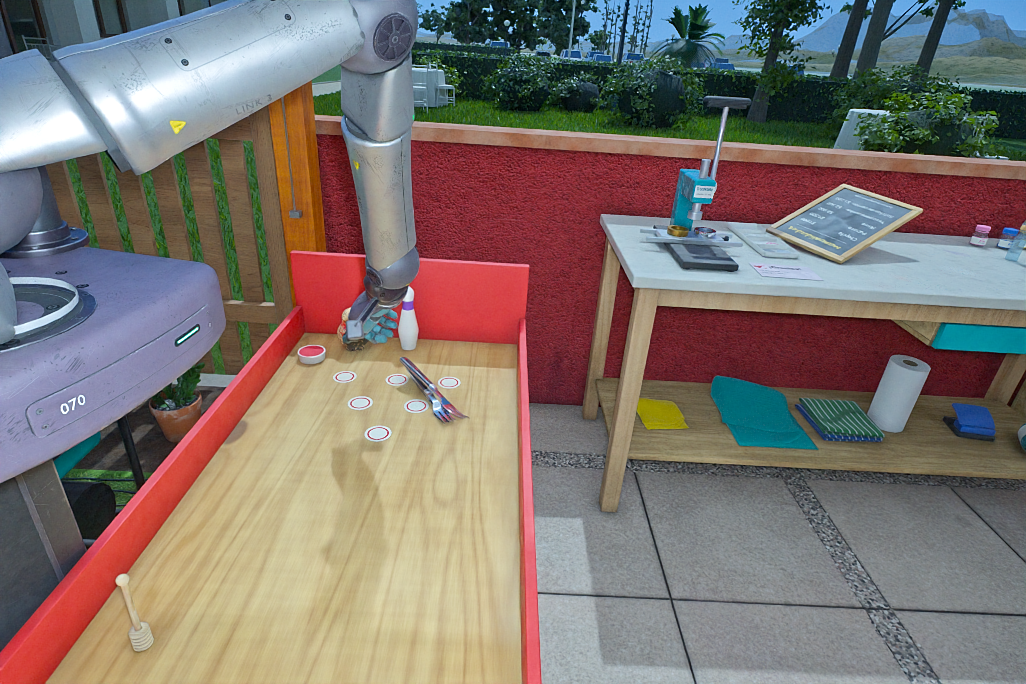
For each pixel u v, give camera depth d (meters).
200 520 0.824
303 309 1.341
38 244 0.567
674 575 1.513
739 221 1.887
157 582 0.728
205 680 0.622
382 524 0.839
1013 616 1.463
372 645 0.670
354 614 0.704
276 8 0.453
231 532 0.808
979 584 1.548
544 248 1.932
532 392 2.192
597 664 1.277
